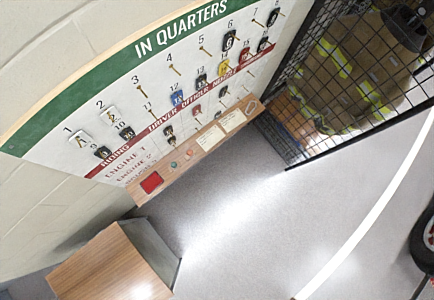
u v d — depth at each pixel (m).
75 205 0.771
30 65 0.239
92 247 0.952
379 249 1.773
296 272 1.684
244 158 1.881
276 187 1.845
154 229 1.689
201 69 0.578
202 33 0.440
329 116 1.118
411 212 1.888
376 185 1.924
